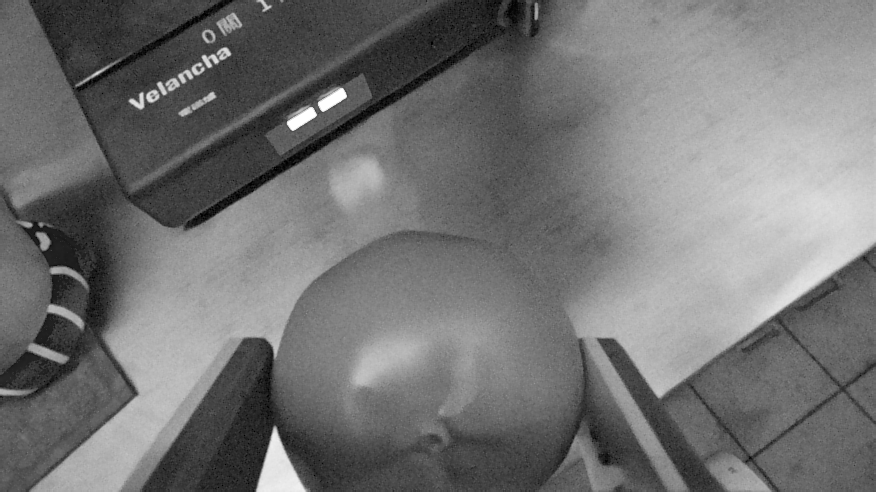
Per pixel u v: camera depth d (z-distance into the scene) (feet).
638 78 1.161
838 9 1.160
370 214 1.129
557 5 1.248
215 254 1.140
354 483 0.351
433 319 0.343
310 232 1.131
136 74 1.079
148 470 0.286
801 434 3.382
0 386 0.969
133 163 1.009
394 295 0.352
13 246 0.916
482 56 1.225
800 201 1.034
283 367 0.382
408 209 1.123
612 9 1.227
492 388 0.342
